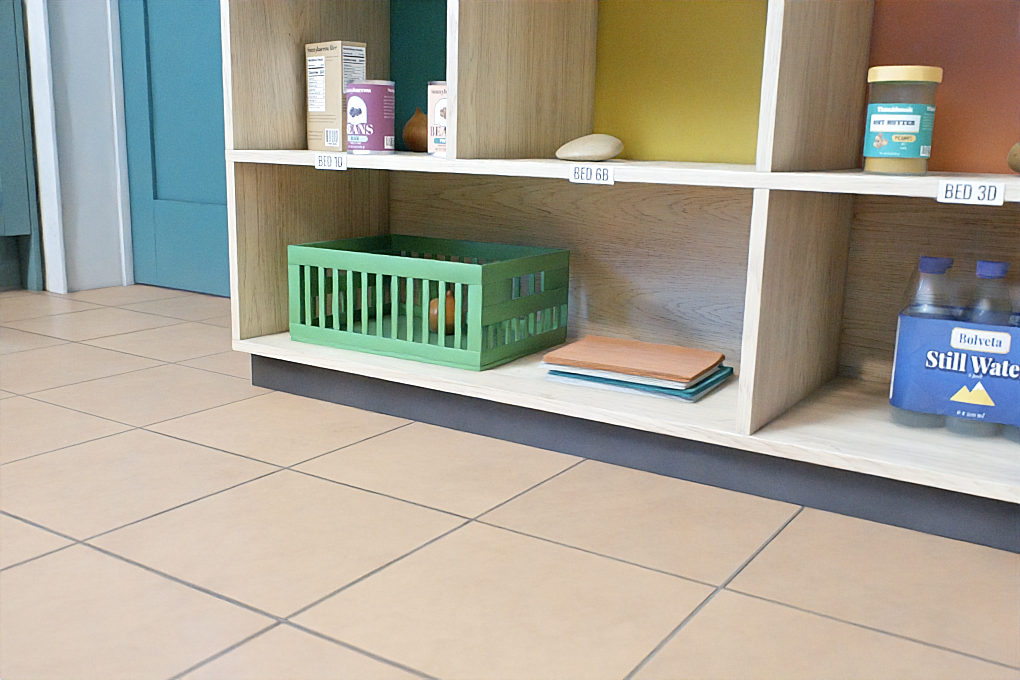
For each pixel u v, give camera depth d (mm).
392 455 1363
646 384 1365
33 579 964
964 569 1043
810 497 1204
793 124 1171
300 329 1648
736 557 1058
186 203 2598
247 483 1240
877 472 1115
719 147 1555
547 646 863
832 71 1274
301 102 1698
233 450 1366
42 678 792
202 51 2491
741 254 1565
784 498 1223
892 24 1390
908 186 1048
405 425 1504
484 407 1450
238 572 991
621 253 1678
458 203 1844
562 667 829
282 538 1076
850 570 1033
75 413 1521
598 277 1710
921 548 1095
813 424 1249
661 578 1003
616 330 1708
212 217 2553
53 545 1043
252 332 1676
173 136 2602
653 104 1603
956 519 1116
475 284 1454
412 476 1282
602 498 1221
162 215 2658
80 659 822
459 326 1483
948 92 1366
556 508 1184
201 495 1196
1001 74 1328
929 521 1133
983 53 1335
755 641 881
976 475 1071
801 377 1349
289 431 1459
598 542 1088
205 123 2528
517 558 1041
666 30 1570
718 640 881
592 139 1416
